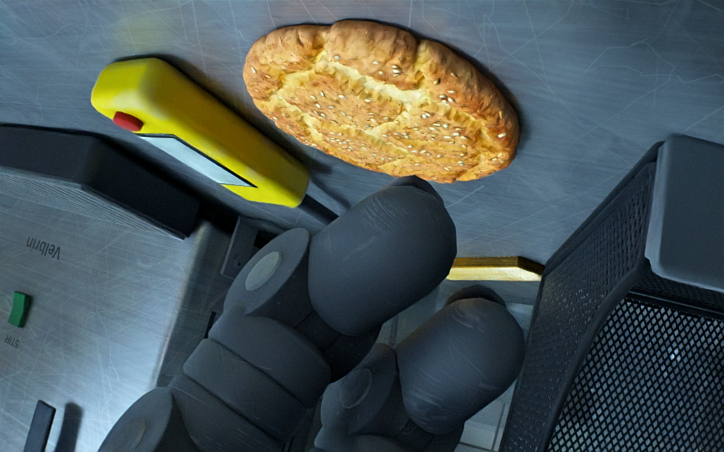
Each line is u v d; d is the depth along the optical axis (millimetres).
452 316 96
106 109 208
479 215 283
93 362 427
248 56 173
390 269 86
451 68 147
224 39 176
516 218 271
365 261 87
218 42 179
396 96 162
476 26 134
